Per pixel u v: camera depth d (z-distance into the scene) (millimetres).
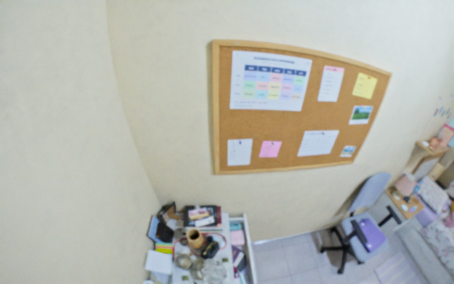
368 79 527
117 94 502
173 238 813
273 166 769
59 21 192
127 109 555
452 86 538
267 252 1347
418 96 592
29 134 169
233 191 879
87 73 331
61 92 248
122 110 545
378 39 433
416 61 467
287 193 946
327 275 1053
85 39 293
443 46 389
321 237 1425
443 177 1628
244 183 845
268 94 556
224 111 584
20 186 140
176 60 477
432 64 463
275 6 395
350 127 671
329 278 1023
